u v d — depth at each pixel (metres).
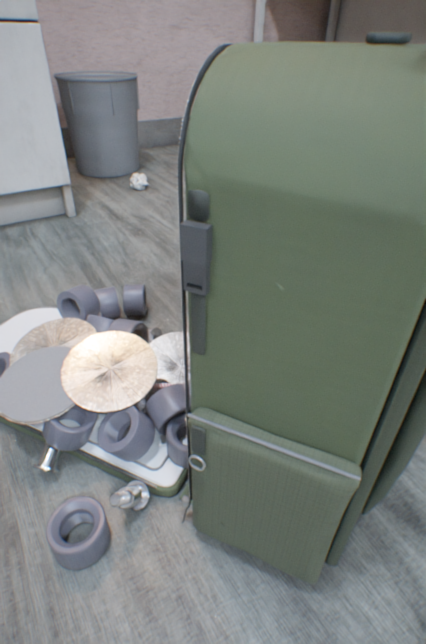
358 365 0.208
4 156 0.819
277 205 0.180
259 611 0.319
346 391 0.221
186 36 1.415
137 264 0.783
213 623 0.312
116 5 1.260
